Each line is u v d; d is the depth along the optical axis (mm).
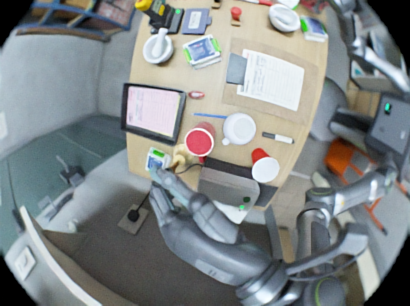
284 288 51
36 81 363
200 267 98
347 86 646
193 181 525
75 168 474
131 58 1059
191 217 119
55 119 773
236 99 363
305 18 153
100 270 173
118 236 296
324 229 129
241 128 338
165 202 137
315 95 291
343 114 558
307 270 69
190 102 398
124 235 308
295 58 260
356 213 466
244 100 359
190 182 530
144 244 305
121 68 1122
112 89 1250
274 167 337
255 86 333
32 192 210
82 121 1039
